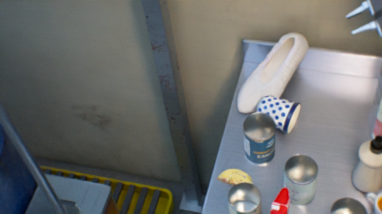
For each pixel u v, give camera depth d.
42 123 2.281
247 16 1.541
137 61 1.814
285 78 1.481
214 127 2.001
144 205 2.341
